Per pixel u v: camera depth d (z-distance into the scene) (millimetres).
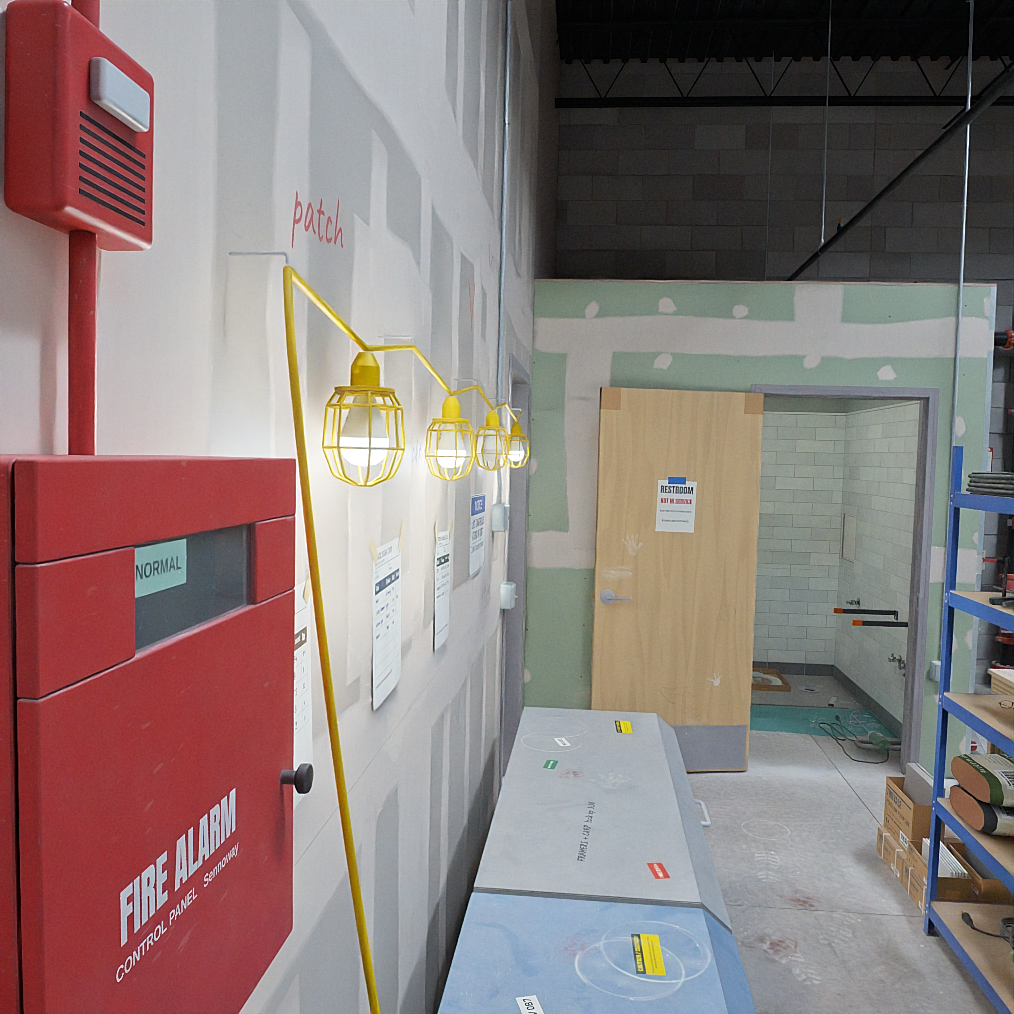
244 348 907
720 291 4798
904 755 4872
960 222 6797
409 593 1770
